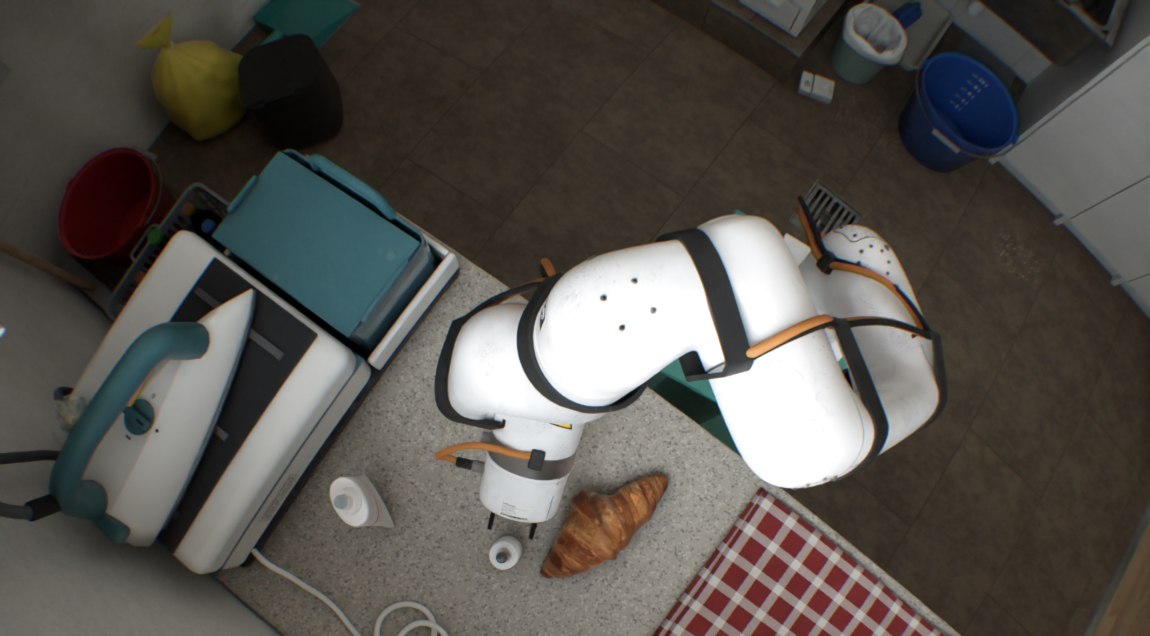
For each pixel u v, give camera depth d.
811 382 0.423
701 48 1.740
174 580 0.737
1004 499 1.714
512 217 1.730
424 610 0.807
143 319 0.672
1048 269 1.728
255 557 0.798
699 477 0.816
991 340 1.723
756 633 0.807
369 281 0.687
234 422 0.666
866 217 1.730
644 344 0.420
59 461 0.524
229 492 0.669
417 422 0.818
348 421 0.803
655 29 1.742
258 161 1.735
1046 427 1.718
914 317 0.550
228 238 0.688
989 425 1.718
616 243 1.728
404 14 1.744
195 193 1.548
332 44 1.742
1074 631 1.706
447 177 1.732
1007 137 1.507
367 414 0.818
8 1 0.976
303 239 0.688
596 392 0.460
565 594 0.814
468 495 0.816
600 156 1.733
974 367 1.722
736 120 1.735
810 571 0.807
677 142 1.734
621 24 1.742
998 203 1.732
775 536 0.807
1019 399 1.720
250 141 1.736
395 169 1.734
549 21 1.742
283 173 0.690
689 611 0.805
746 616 0.807
